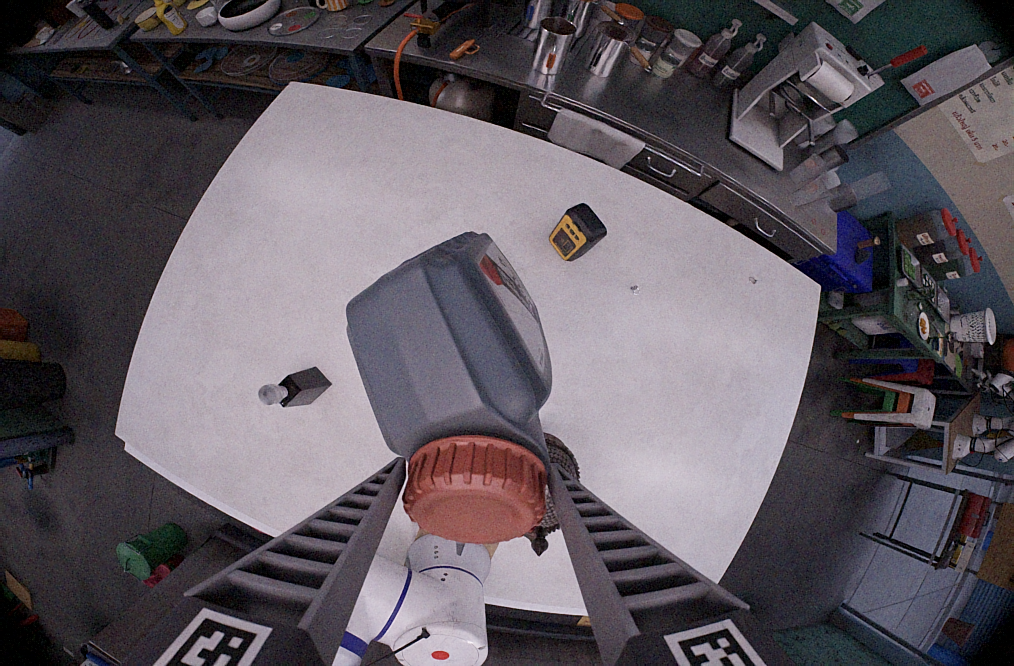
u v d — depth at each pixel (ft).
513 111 5.045
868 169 3.228
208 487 1.871
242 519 1.895
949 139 1.956
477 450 0.421
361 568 0.246
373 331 0.519
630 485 2.301
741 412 2.481
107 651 1.207
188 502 4.103
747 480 2.443
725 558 2.356
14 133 3.481
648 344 2.412
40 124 3.787
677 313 2.469
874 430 6.226
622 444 2.320
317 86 2.267
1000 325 3.613
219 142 4.745
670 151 2.807
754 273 2.623
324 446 2.053
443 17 2.279
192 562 3.086
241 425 1.974
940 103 1.694
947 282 3.932
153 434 1.833
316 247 2.167
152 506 3.939
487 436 0.436
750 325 2.564
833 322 5.068
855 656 3.743
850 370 6.180
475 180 2.359
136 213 4.376
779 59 2.102
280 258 2.123
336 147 2.245
